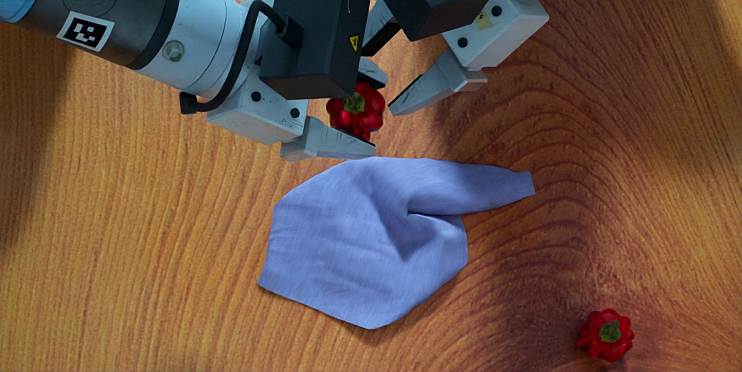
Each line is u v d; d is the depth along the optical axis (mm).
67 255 893
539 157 926
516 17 657
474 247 898
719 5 976
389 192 887
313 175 919
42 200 909
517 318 878
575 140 931
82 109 937
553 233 903
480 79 701
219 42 663
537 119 937
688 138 932
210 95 689
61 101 940
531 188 905
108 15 627
